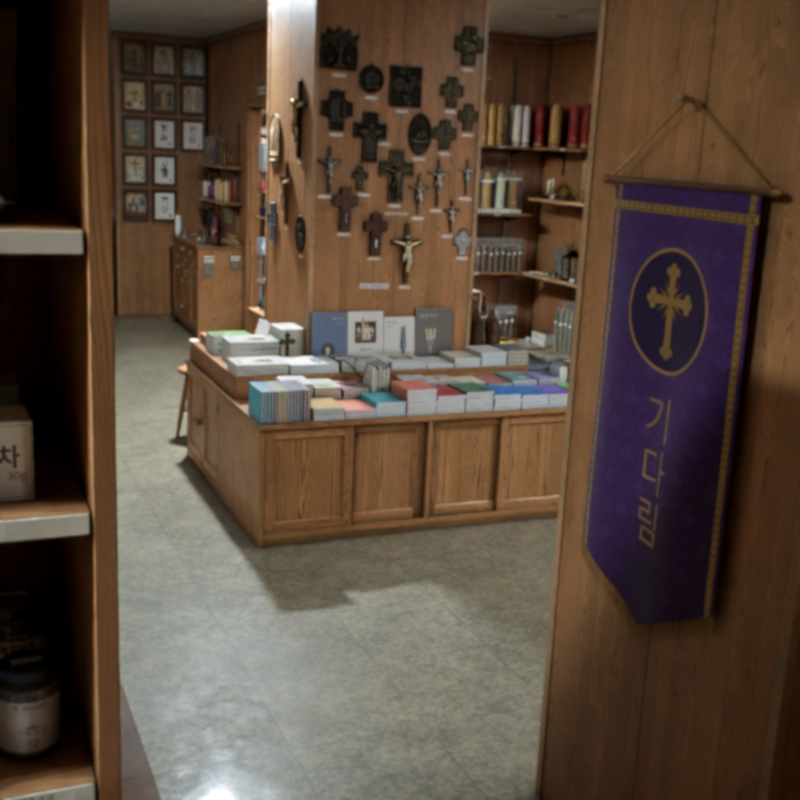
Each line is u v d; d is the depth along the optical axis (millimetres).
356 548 4956
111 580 1026
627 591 2602
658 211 2401
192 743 3297
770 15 2108
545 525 5386
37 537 989
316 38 5235
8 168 1156
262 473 4829
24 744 1089
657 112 2448
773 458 2159
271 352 5536
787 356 2110
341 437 4959
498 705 3610
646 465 2505
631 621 2592
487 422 5265
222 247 9723
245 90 9513
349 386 5215
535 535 5238
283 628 4105
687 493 2346
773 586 2177
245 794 3053
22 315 1277
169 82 10618
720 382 2238
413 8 5395
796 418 2095
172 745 3282
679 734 2487
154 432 6739
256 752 3265
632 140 2540
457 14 5492
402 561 4827
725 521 2302
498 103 9080
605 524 2648
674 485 2384
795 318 2085
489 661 3918
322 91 5310
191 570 4615
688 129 2351
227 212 10307
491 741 3388
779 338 2127
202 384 5797
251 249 9719
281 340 5492
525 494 5432
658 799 2575
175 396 7703
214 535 5035
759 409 2189
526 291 9602
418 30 5431
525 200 9390
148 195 10786
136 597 4319
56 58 1096
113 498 1008
